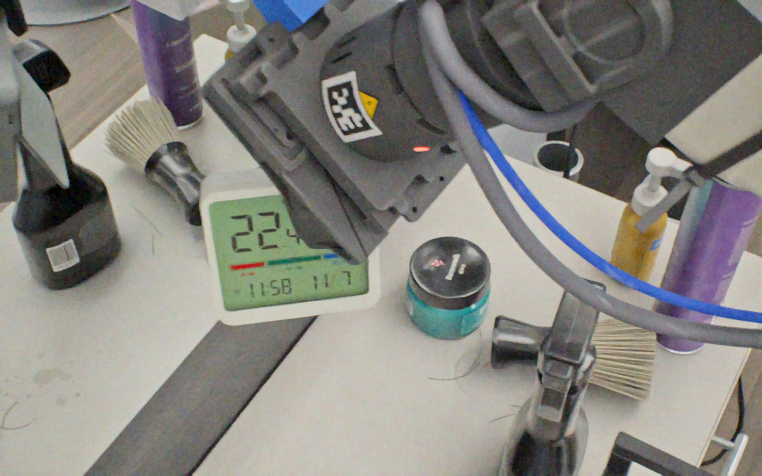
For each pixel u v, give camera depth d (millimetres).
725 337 397
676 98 303
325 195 449
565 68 304
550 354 611
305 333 907
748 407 1863
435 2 331
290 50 429
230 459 826
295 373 879
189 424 781
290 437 839
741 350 897
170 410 744
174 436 767
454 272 878
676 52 293
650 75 303
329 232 451
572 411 692
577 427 729
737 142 301
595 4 291
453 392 868
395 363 886
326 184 450
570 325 625
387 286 941
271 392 867
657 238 893
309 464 824
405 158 444
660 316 404
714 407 860
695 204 779
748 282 946
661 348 896
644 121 315
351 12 440
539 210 384
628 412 856
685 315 855
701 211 775
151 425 728
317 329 909
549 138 1502
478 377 878
